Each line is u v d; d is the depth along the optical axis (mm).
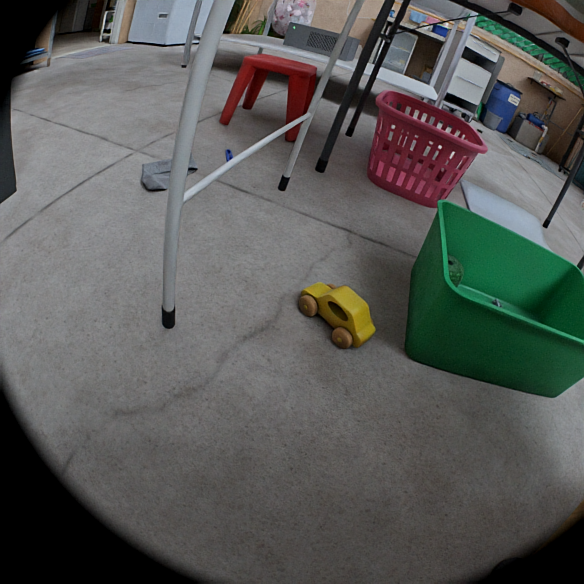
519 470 355
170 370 357
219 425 325
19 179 490
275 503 268
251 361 412
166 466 258
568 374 439
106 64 1499
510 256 636
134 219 544
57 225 452
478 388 478
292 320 491
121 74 1333
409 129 817
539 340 408
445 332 438
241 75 940
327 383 421
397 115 793
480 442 392
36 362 264
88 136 731
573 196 2292
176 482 248
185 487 247
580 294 566
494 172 1668
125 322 381
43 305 330
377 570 217
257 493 272
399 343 516
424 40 3539
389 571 217
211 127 983
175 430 298
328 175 928
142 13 2166
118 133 790
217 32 196
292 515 261
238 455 303
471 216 615
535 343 413
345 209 802
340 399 406
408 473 336
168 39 2305
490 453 378
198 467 273
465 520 283
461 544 252
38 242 403
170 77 1419
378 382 445
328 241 678
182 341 397
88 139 718
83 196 538
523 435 412
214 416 332
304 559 217
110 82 1186
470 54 2885
